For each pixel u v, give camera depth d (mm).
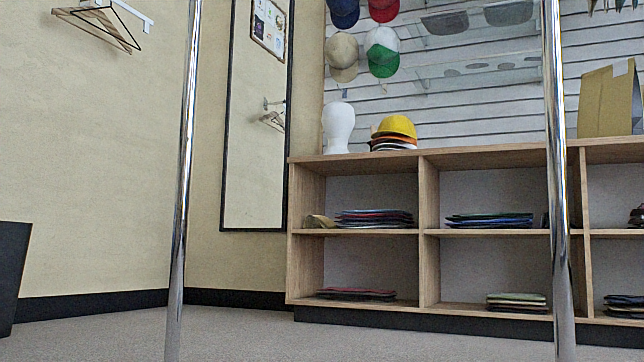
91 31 2351
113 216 2434
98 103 2374
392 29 2536
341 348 1597
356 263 2517
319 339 1763
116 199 2455
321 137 2681
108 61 2439
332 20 2743
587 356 1561
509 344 1754
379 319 2086
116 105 2477
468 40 2448
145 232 2630
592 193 2151
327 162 2257
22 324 1951
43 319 2066
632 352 1652
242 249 2801
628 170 2111
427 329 2005
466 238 2327
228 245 2841
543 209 2217
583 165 1827
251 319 2275
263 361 1371
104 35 2422
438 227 2342
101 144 2382
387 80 2584
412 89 2524
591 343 1779
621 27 2191
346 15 2697
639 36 2159
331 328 2046
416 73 2259
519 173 2278
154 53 2742
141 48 2651
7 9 1974
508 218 1987
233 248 2825
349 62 2597
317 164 2311
